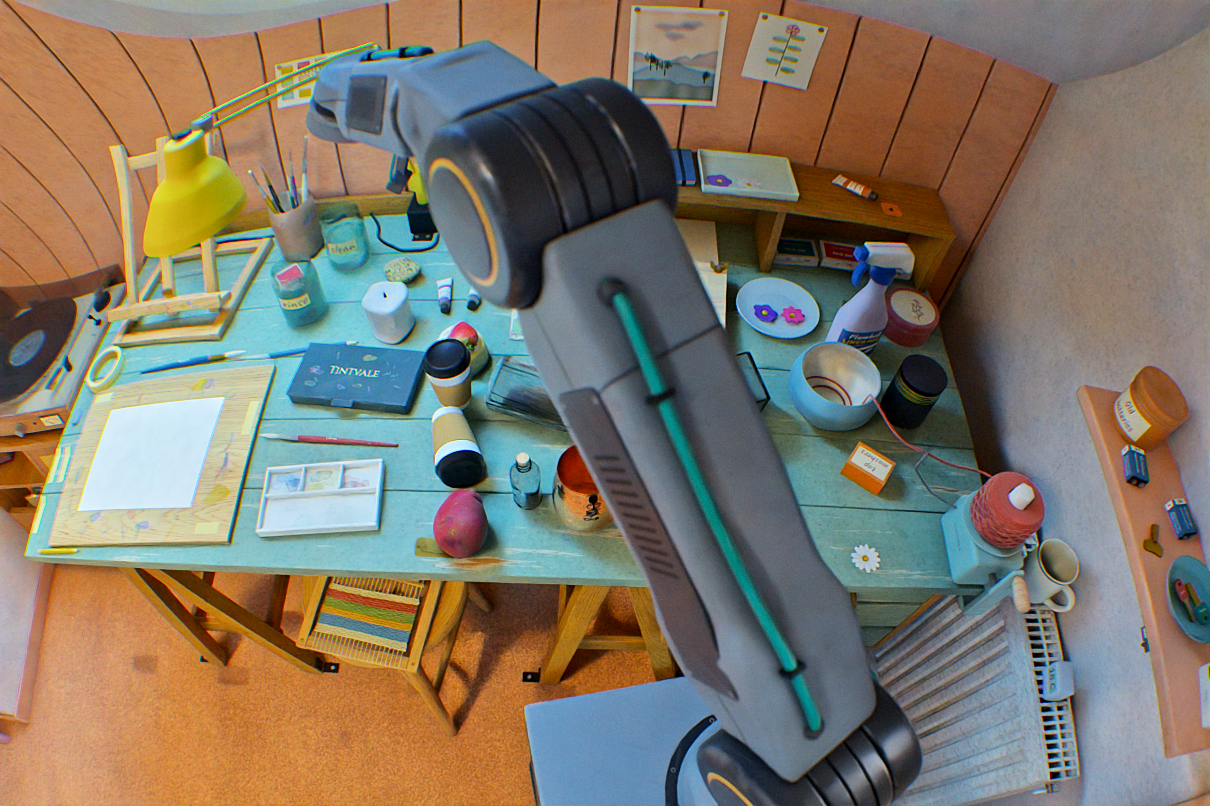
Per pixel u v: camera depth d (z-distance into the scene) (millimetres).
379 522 902
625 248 298
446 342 907
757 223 1193
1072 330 982
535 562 902
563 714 640
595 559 913
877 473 980
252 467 915
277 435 931
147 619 1559
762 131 1055
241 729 1489
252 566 855
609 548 922
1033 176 1024
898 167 1106
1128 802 813
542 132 267
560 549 914
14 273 1035
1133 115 683
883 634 1229
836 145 1073
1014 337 1161
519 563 899
